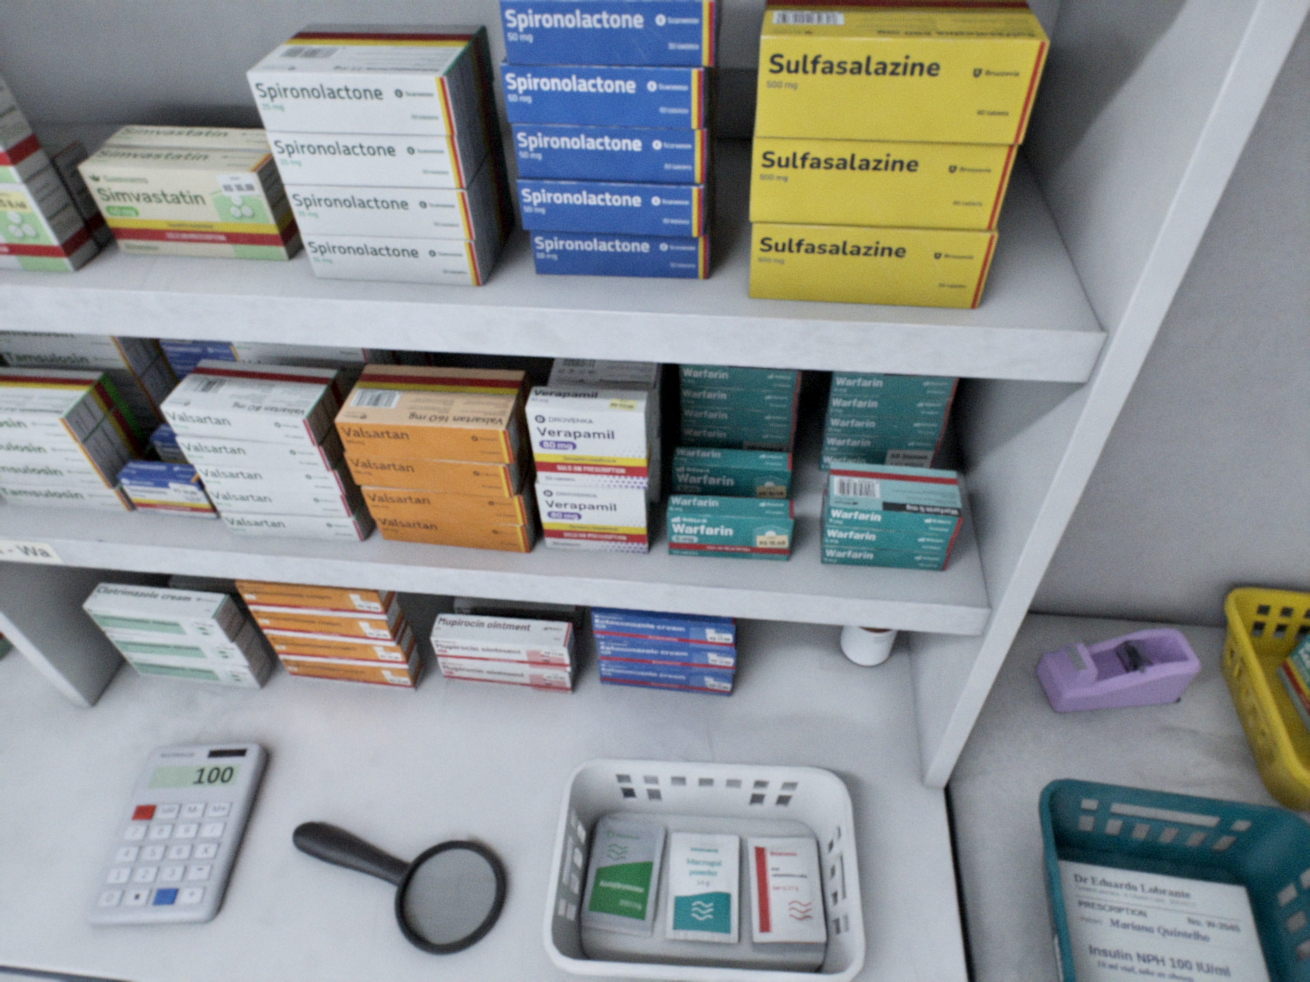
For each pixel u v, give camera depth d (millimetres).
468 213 425
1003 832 750
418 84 382
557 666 772
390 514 594
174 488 622
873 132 373
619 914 652
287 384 563
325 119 399
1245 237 603
